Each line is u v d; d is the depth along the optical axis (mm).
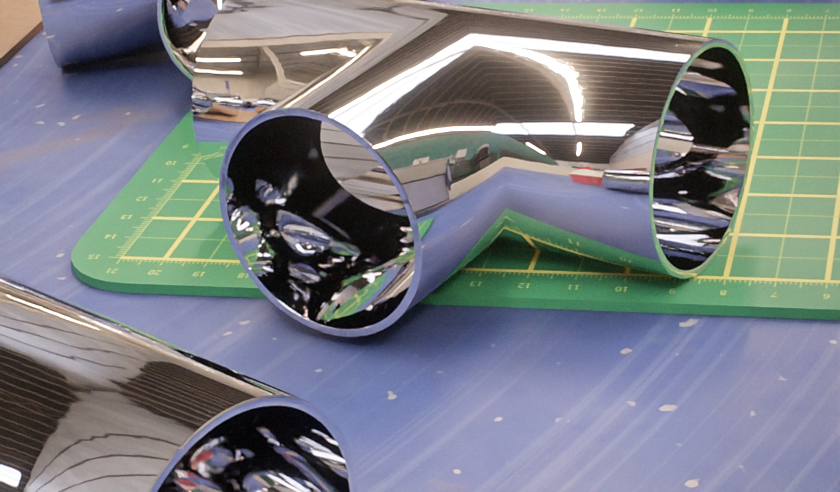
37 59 735
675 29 698
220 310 548
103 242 585
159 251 577
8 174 643
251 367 519
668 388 492
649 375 498
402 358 516
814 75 651
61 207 617
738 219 563
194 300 555
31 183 635
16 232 604
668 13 712
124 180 631
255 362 521
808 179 582
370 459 475
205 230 586
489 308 536
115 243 584
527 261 552
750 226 559
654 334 516
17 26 758
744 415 478
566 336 519
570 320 526
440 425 486
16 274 578
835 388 485
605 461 465
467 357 514
